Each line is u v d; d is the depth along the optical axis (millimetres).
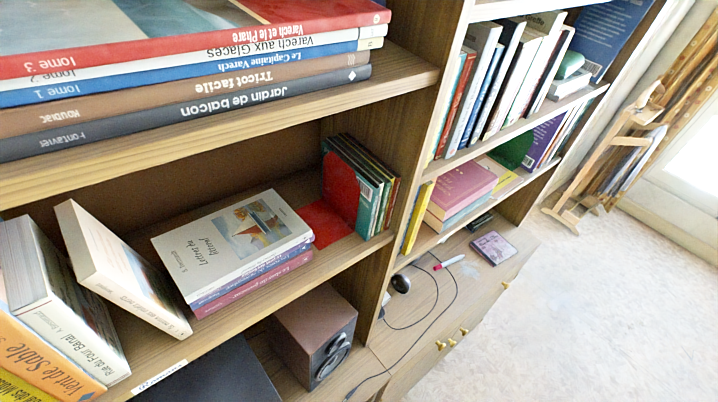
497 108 594
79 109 207
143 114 234
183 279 408
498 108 596
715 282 2430
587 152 2921
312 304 757
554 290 2184
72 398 355
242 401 595
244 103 277
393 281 1075
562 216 2609
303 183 669
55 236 464
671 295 2289
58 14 205
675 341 2040
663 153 2550
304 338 702
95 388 369
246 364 638
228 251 445
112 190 476
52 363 311
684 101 2136
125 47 192
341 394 861
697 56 2005
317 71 302
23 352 285
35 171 203
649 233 2710
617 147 2551
